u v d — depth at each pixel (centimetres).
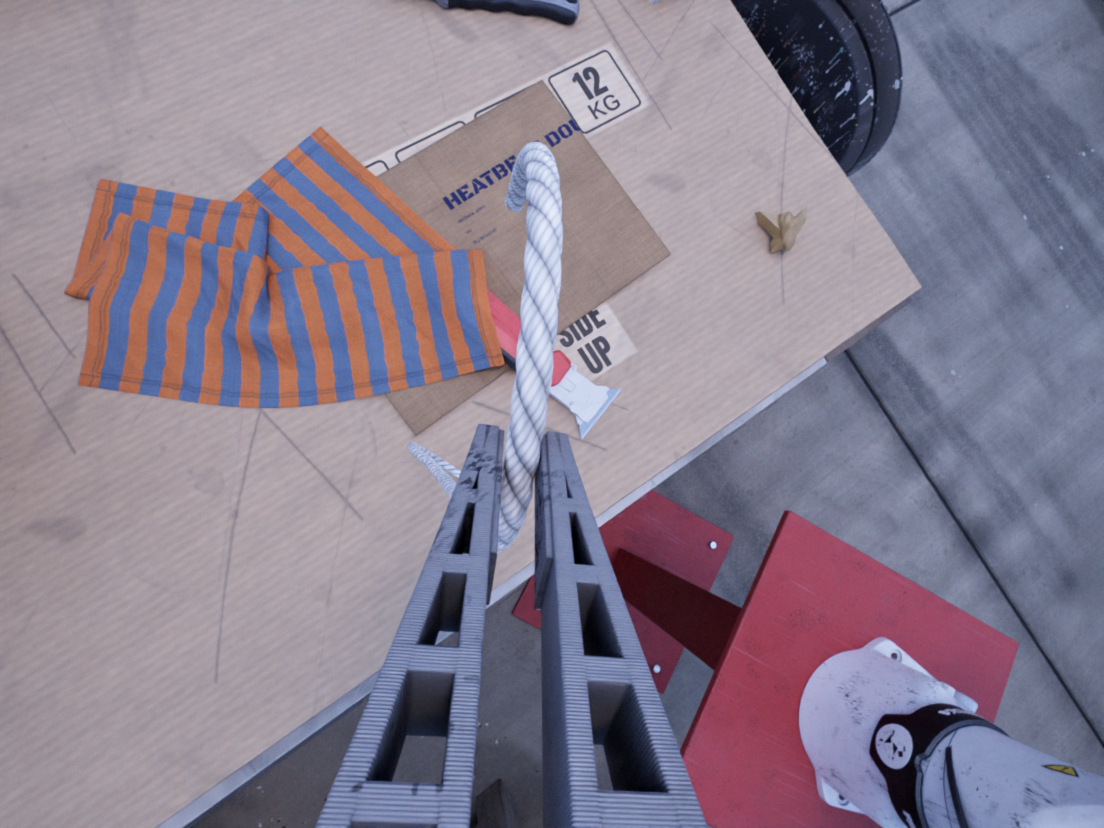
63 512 40.2
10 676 38.5
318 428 43.9
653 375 49.3
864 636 60.2
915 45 174.1
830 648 59.4
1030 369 166.3
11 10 43.9
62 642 39.2
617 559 134.5
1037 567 158.3
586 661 5.9
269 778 119.1
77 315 42.0
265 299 43.1
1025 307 168.9
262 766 42.4
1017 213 172.8
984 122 175.0
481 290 44.0
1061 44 184.8
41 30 44.1
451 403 45.6
